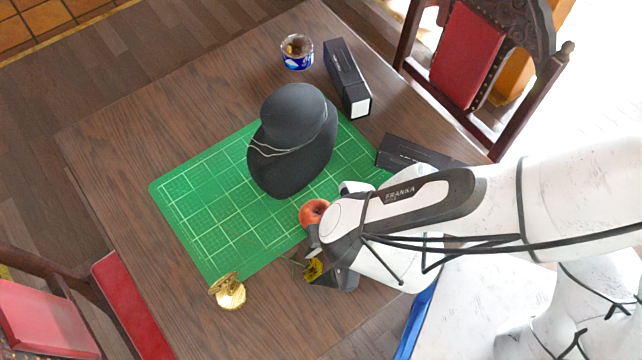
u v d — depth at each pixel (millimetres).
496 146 1261
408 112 1099
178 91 1137
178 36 2241
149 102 1123
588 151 413
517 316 996
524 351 853
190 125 1091
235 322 881
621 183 384
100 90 2096
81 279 1234
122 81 2118
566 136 1949
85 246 1754
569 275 677
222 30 2255
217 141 1069
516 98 2043
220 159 1044
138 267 934
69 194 1857
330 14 1250
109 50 2206
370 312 886
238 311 891
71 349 900
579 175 410
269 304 896
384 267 615
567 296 690
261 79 1151
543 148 1924
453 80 1260
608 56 2146
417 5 1254
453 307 1007
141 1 2355
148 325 1156
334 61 1084
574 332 739
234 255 940
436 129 1076
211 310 892
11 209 1829
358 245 584
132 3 2347
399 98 1118
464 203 474
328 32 1220
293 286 912
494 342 968
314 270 888
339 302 896
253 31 1225
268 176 879
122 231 970
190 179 1021
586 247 428
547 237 441
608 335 618
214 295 906
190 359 852
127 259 942
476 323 991
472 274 1039
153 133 1082
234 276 822
